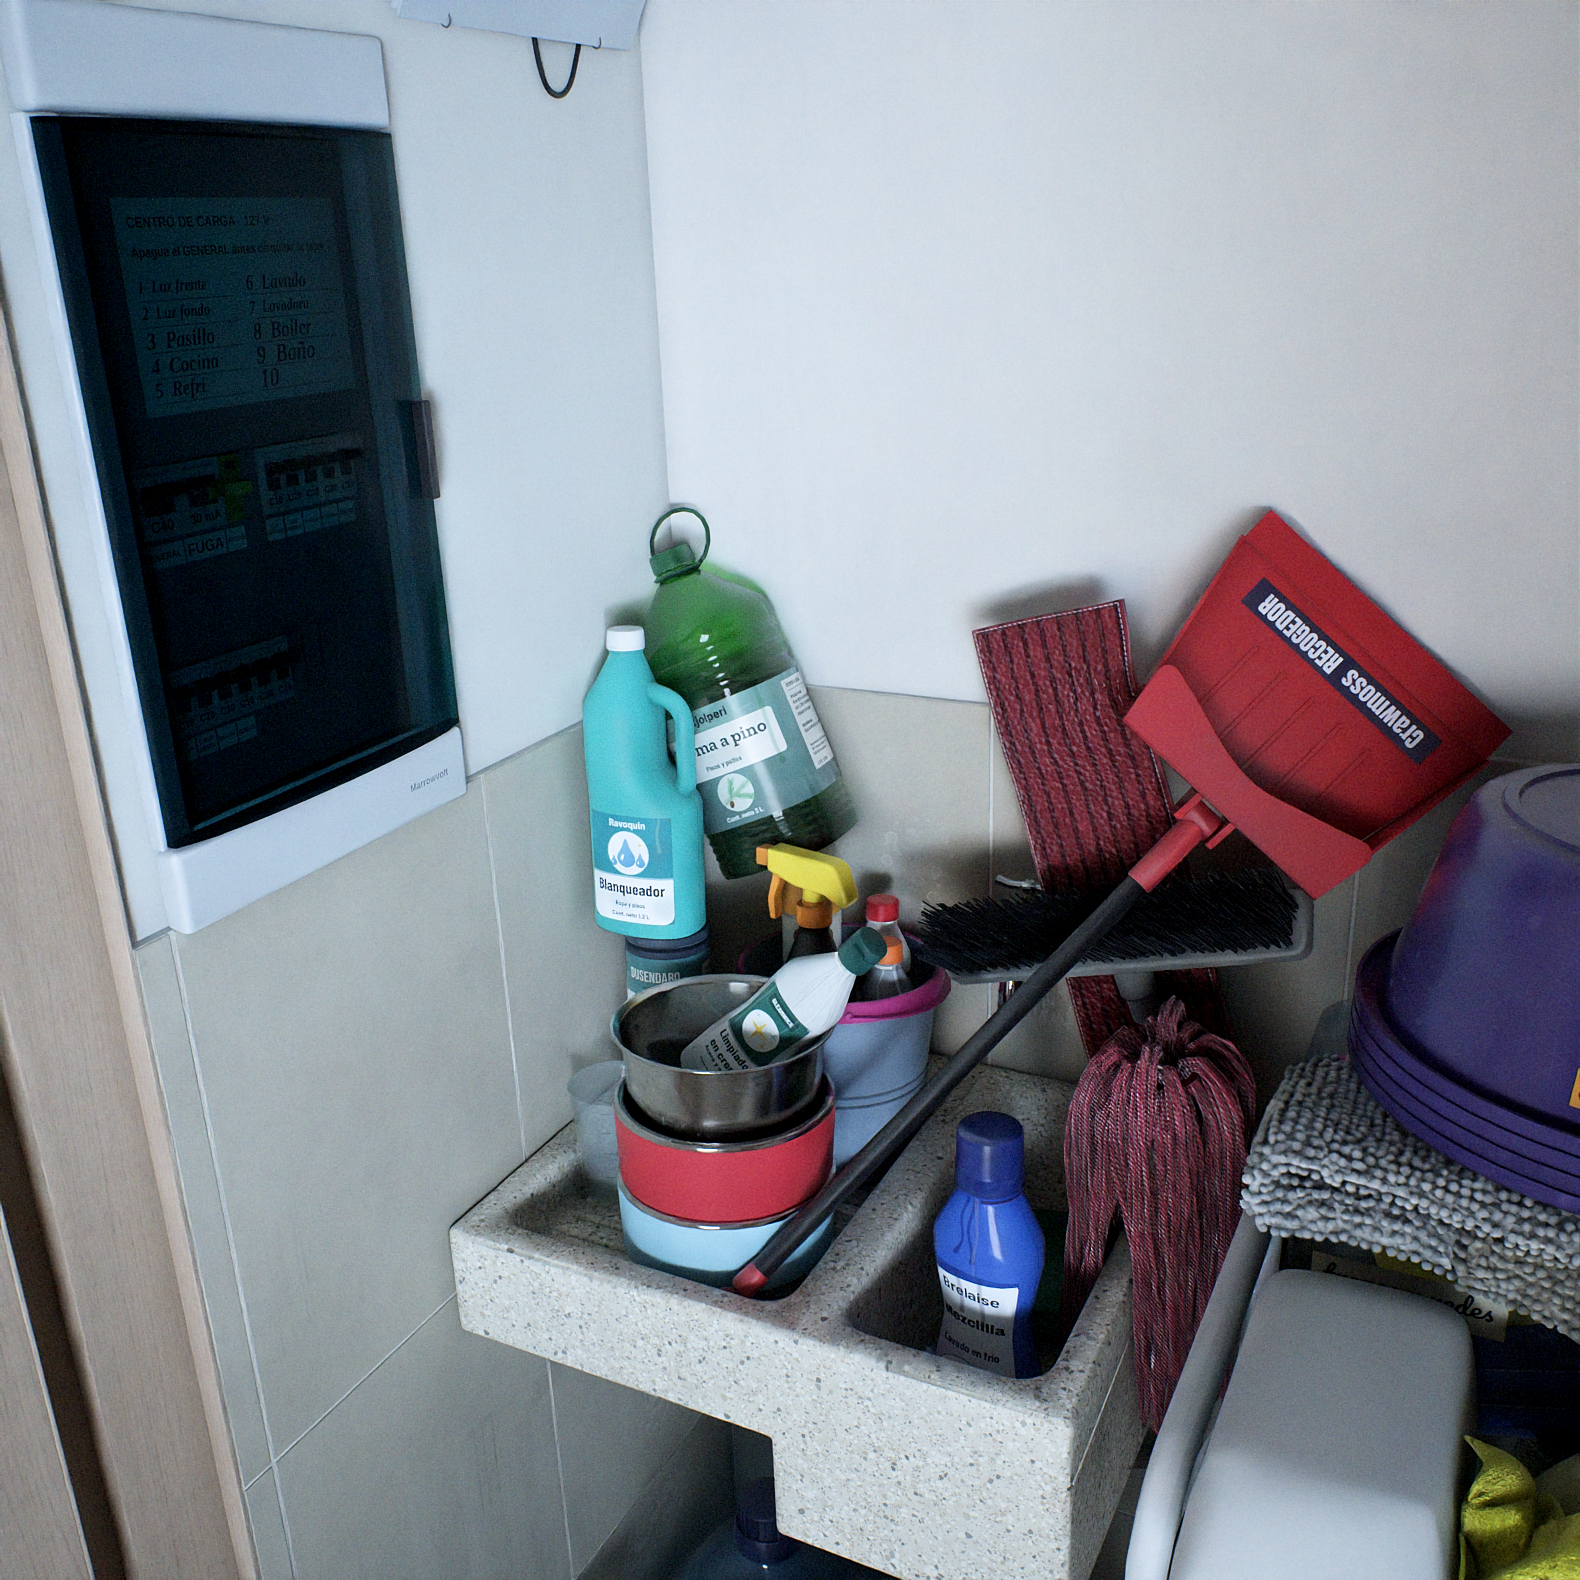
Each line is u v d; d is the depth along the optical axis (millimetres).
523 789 1342
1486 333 1146
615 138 1361
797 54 1315
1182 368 1254
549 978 1415
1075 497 1329
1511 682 1216
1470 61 1096
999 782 1439
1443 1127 946
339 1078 1177
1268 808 1172
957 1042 1555
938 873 1501
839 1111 1400
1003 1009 1222
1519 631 1202
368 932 1186
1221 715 1236
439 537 1218
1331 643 1217
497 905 1331
